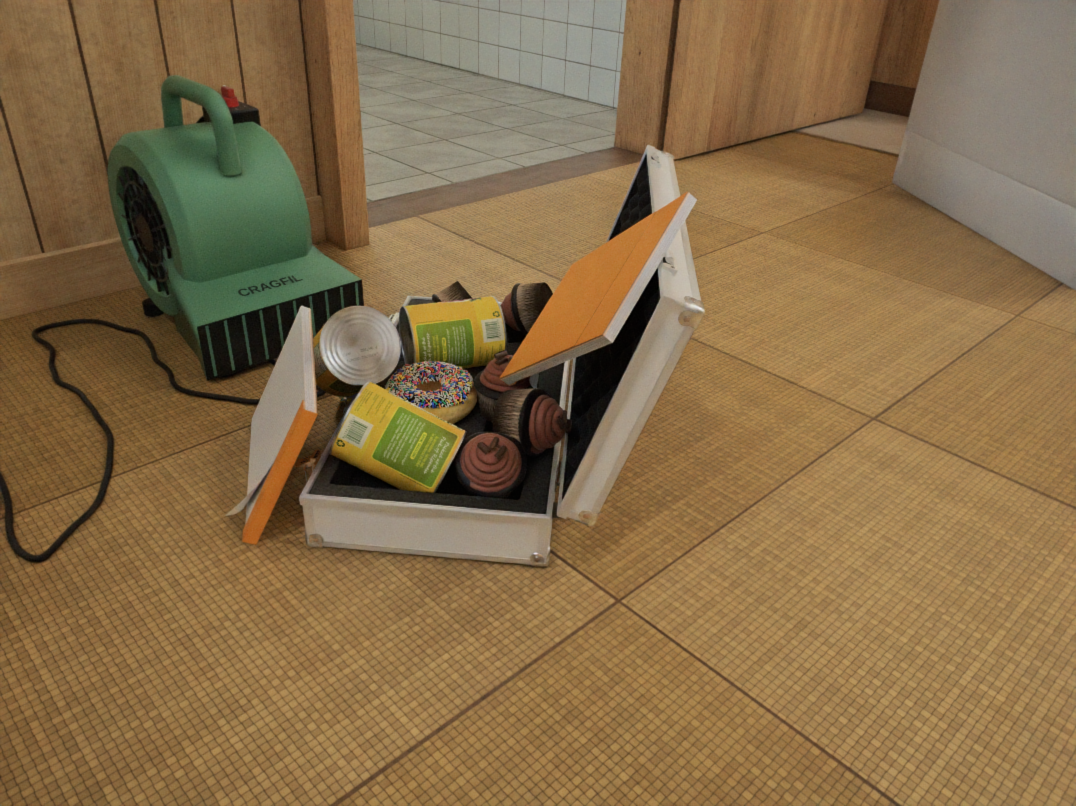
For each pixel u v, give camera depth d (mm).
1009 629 700
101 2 1050
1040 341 1179
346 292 1060
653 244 655
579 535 781
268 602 693
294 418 713
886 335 1176
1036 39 1399
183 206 951
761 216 1605
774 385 1040
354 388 798
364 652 652
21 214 1083
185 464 853
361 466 748
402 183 1697
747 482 863
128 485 819
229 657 643
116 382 986
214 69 1178
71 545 743
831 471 886
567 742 589
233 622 673
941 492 862
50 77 1045
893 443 937
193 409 942
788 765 580
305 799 545
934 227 1589
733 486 856
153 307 1129
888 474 885
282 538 762
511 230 1484
